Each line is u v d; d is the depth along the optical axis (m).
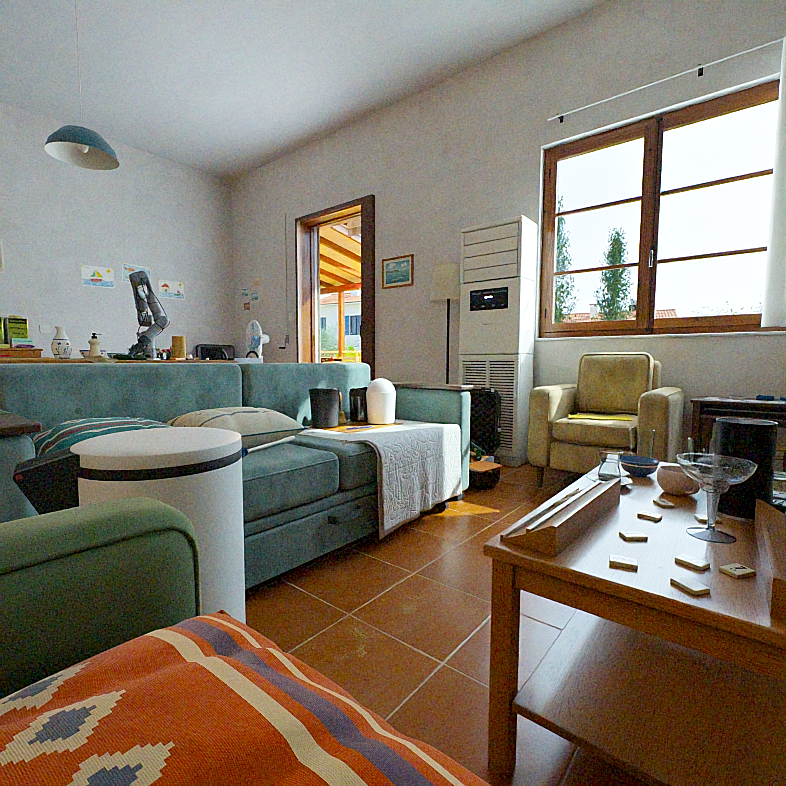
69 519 0.424
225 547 0.852
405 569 1.584
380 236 4.164
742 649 0.568
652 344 2.795
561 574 0.692
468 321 3.263
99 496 0.746
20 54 3.351
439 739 0.874
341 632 1.217
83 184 4.468
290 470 1.411
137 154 4.837
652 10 2.691
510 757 0.795
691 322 2.706
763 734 0.712
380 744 0.251
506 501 2.353
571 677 0.838
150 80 3.658
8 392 1.341
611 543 0.781
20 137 4.071
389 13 2.943
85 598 0.383
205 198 5.454
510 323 3.056
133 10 2.925
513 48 3.250
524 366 3.113
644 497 1.045
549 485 2.658
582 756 0.838
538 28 3.072
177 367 1.741
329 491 1.553
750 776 0.640
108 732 0.243
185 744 0.235
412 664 1.089
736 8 2.442
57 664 0.368
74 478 0.763
